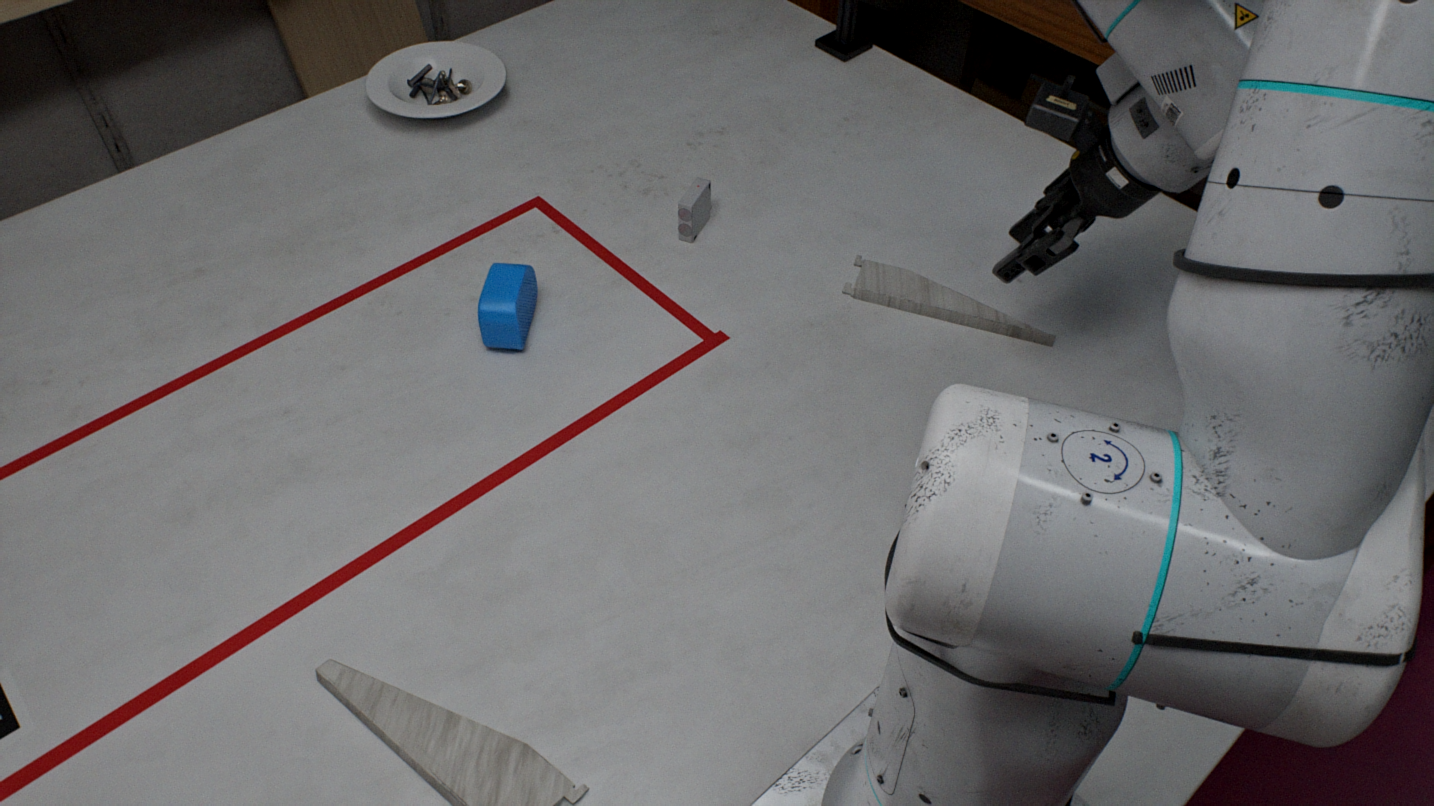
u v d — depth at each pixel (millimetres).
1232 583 411
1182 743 812
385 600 890
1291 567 409
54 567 909
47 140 1666
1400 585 403
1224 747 810
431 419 1026
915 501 443
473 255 1191
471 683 840
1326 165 375
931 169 1309
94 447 999
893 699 575
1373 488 401
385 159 1313
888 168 1310
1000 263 1009
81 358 1077
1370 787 1524
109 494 962
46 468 981
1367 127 366
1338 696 410
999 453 439
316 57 1823
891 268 1178
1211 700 432
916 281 1164
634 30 1531
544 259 1188
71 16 1591
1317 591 406
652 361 1082
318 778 788
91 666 847
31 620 874
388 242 1205
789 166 1311
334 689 822
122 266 1173
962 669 481
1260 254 394
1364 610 402
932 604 448
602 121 1373
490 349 1091
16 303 1131
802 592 899
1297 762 1548
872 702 819
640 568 914
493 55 1404
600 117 1379
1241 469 415
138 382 1056
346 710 824
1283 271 387
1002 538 429
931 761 558
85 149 1714
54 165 1695
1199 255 422
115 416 1025
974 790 552
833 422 1029
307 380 1060
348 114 1378
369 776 789
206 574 906
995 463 437
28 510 949
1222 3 697
